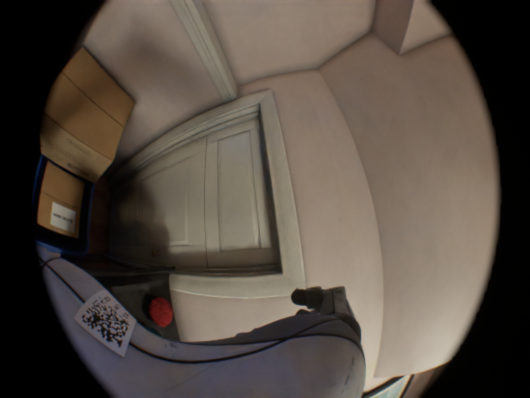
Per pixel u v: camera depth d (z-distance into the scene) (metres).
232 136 0.568
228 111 0.526
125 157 0.639
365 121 0.367
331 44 0.394
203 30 0.246
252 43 0.399
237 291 0.351
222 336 0.332
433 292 0.140
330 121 0.437
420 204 0.228
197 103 0.518
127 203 0.651
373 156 0.350
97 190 0.590
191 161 0.579
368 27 0.264
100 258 0.401
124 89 0.292
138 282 0.262
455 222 0.123
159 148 0.598
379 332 0.236
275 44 0.412
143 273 0.263
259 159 0.509
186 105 0.508
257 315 0.337
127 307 0.193
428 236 0.197
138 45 0.187
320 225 0.367
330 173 0.395
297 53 0.452
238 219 0.469
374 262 0.306
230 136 0.569
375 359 0.201
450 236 0.133
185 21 0.200
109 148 0.258
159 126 0.555
